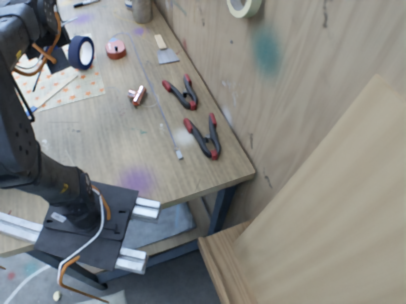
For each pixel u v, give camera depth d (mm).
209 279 1369
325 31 371
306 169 447
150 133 776
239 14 516
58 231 549
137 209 597
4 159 220
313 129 465
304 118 480
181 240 1289
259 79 590
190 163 723
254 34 553
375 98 312
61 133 761
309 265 471
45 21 370
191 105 818
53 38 442
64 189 398
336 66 373
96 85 882
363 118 333
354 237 372
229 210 1077
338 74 374
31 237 542
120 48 963
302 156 518
